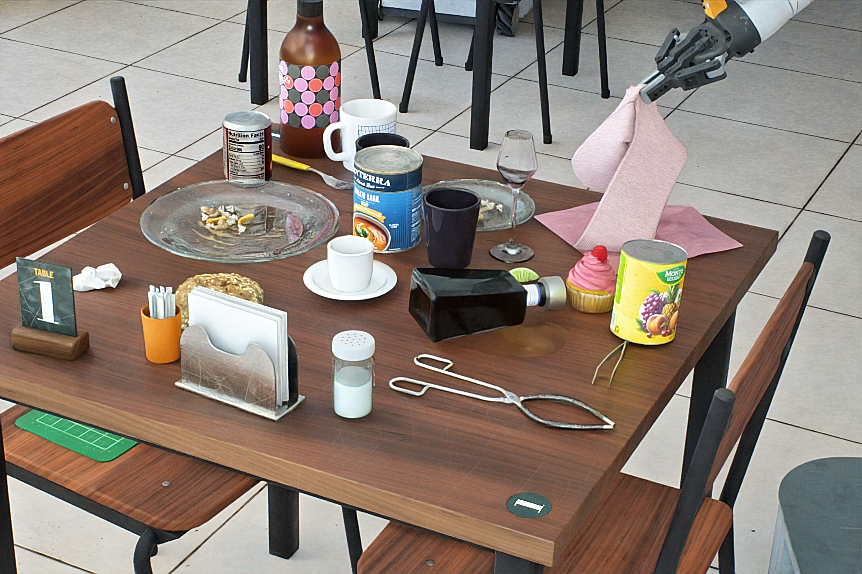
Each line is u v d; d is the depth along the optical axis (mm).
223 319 1700
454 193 2038
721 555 2179
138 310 1904
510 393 1748
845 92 4881
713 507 2099
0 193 2177
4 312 1890
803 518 2354
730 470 2122
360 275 1940
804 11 5609
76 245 2055
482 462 1637
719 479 2979
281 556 2723
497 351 1843
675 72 2006
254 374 1689
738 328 3509
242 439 1661
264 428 1681
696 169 4304
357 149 2151
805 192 4188
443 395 1752
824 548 2290
